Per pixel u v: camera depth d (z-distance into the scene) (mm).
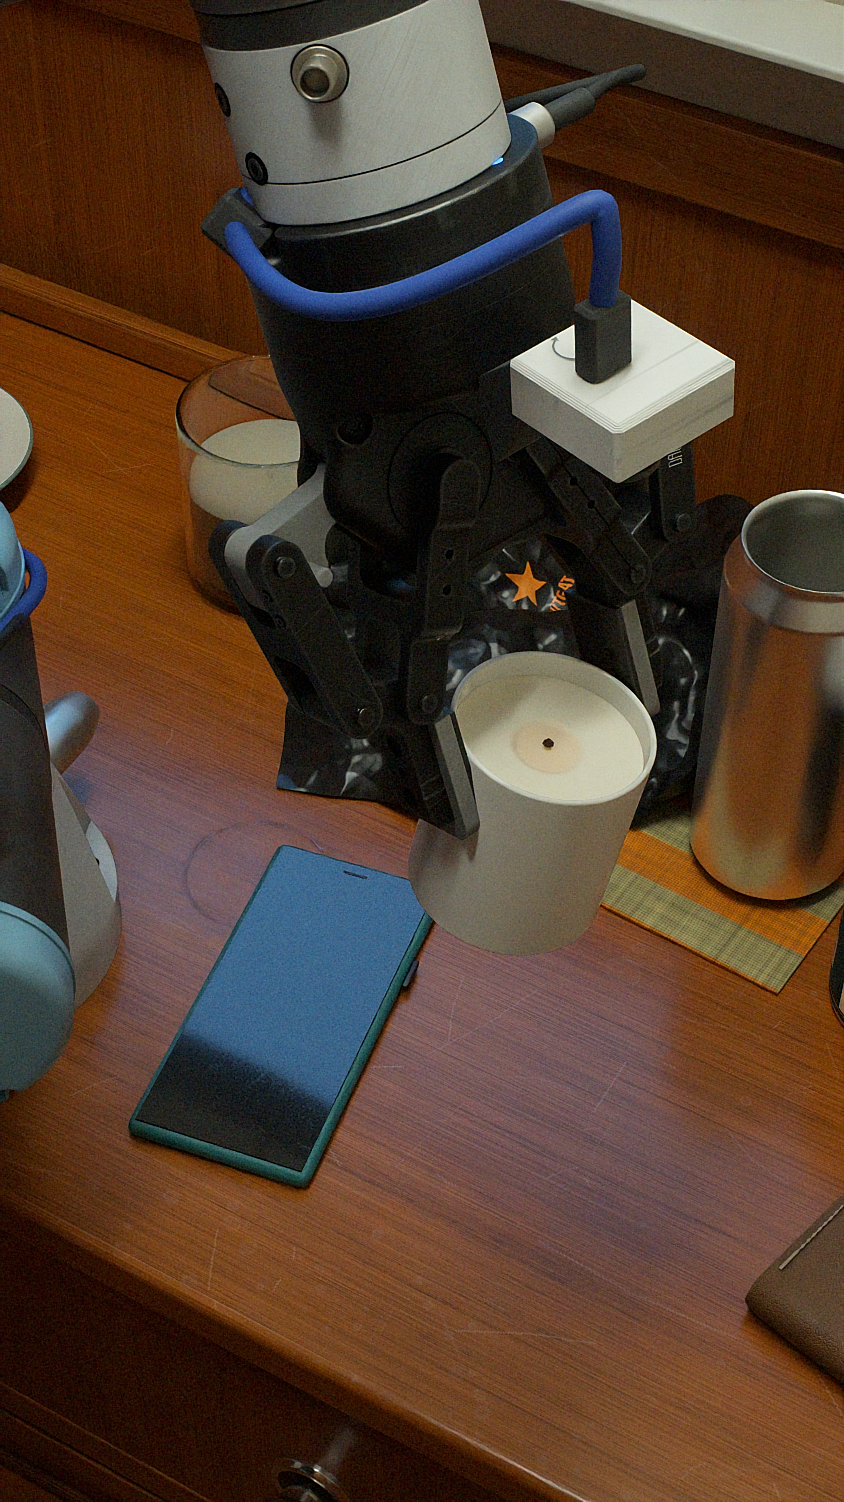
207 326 1225
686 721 1032
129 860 998
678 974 959
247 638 1090
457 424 593
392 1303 856
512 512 611
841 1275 844
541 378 530
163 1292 863
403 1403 829
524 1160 898
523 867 639
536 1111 913
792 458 1084
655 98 993
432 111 538
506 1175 893
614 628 647
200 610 1102
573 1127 908
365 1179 891
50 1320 955
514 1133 906
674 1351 844
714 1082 923
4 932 729
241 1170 894
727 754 931
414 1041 935
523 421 558
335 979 944
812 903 982
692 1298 858
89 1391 981
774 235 1013
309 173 543
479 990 953
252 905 970
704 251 1037
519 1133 906
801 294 1025
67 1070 924
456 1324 850
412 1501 889
